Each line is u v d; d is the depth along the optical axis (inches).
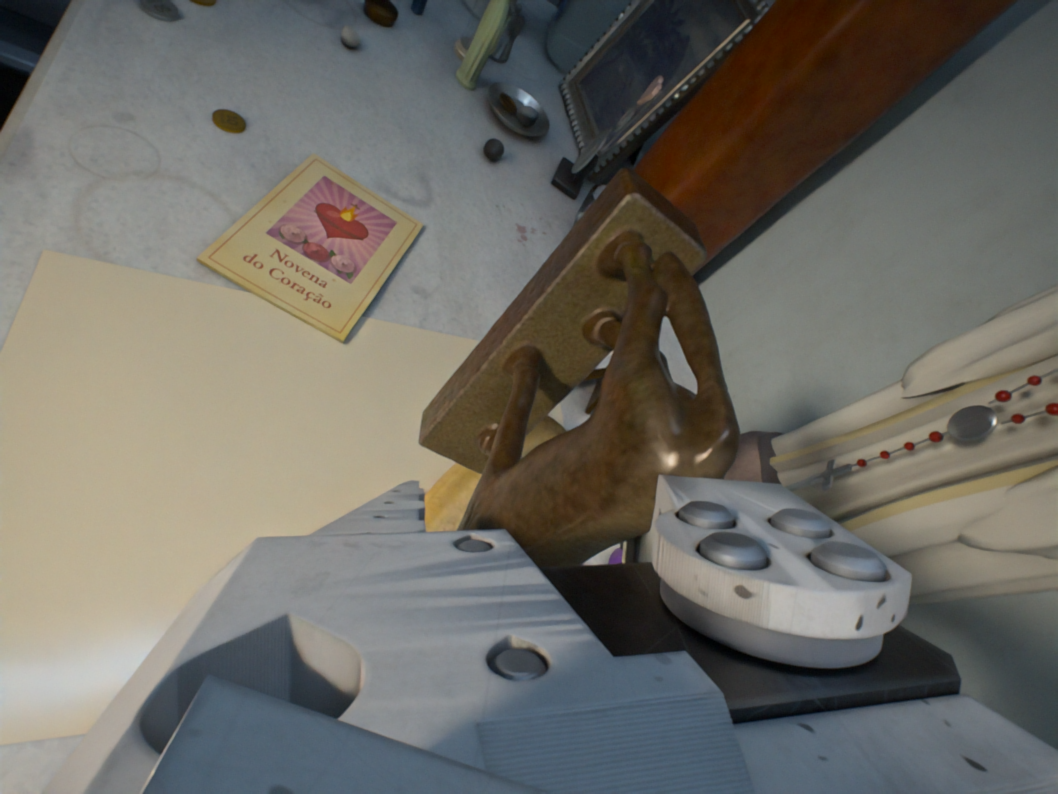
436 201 16.42
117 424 9.42
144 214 11.51
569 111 23.13
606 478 3.26
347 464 11.16
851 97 14.38
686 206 17.53
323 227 13.59
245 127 14.01
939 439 8.44
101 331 9.99
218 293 11.49
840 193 17.18
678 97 18.76
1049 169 12.65
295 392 11.32
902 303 15.07
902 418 9.89
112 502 8.87
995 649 12.25
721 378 3.26
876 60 13.56
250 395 10.82
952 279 14.08
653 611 2.02
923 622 13.55
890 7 12.51
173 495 9.35
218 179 12.86
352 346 12.54
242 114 14.17
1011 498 8.24
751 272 19.81
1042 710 11.44
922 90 15.42
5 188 10.34
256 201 13.11
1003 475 8.38
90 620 8.07
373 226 14.47
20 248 9.98
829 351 16.74
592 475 3.35
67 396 9.24
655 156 18.68
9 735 7.14
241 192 13.01
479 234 16.71
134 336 10.24
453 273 15.35
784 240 18.76
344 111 16.23
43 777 7.14
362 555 2.01
